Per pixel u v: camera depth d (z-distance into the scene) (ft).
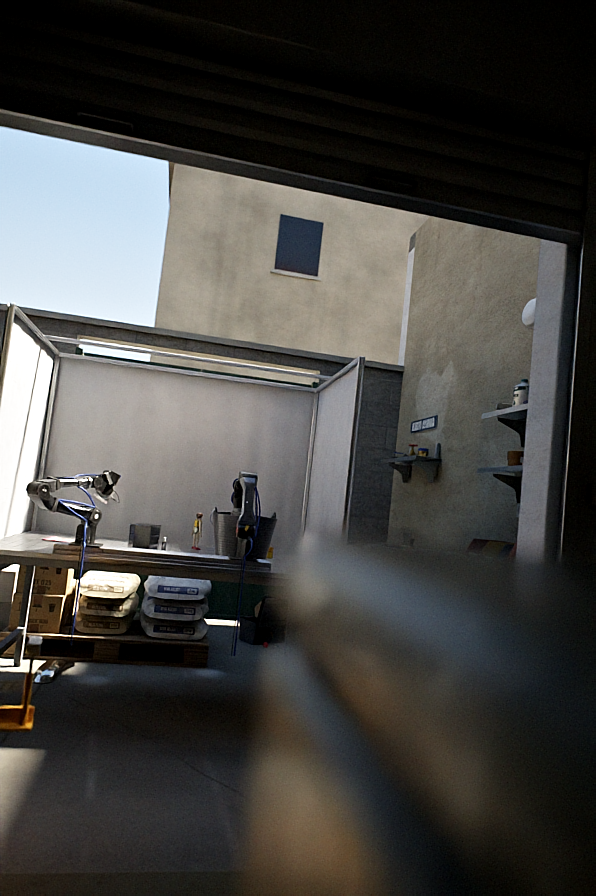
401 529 16.317
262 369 11.127
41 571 11.858
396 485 17.079
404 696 0.340
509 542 10.948
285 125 5.740
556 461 6.373
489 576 0.394
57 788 6.922
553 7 5.936
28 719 4.780
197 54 5.611
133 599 12.671
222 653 13.461
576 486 6.096
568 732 0.218
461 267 14.591
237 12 5.295
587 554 6.397
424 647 0.341
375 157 5.905
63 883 5.324
